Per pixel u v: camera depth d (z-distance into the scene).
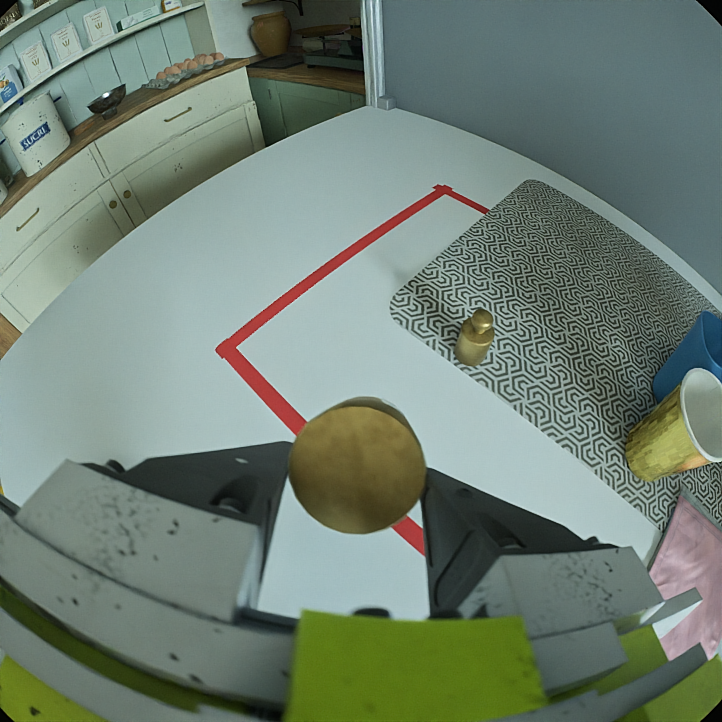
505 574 0.054
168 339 0.344
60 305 0.395
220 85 0.967
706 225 0.304
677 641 0.145
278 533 0.248
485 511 0.086
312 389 0.307
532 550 0.063
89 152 0.791
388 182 0.454
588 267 0.360
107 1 0.562
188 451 0.283
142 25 0.673
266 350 0.329
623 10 0.174
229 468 0.081
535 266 0.362
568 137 0.408
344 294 0.356
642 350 0.301
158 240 0.433
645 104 0.266
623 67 0.249
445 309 0.337
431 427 0.284
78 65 0.717
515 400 0.287
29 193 0.696
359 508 0.095
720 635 0.125
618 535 0.219
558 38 0.285
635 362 0.295
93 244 1.035
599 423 0.269
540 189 0.441
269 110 1.194
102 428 0.297
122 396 0.314
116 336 0.353
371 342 0.326
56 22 0.470
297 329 0.338
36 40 0.465
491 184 0.448
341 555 0.238
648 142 0.305
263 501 0.068
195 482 0.067
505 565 0.056
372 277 0.365
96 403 0.311
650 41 0.183
